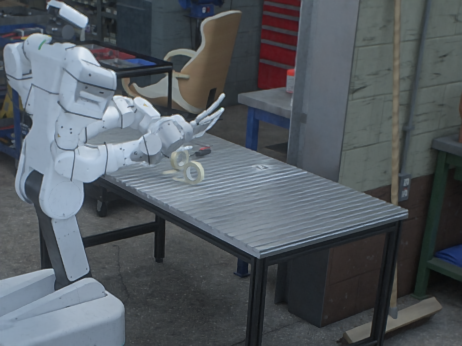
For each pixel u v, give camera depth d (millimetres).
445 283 4393
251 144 4050
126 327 3835
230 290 4218
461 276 3989
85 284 3164
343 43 3359
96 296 3217
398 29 3355
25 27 5776
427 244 4090
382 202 3188
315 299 3872
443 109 3847
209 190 3232
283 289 4106
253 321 2873
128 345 3691
